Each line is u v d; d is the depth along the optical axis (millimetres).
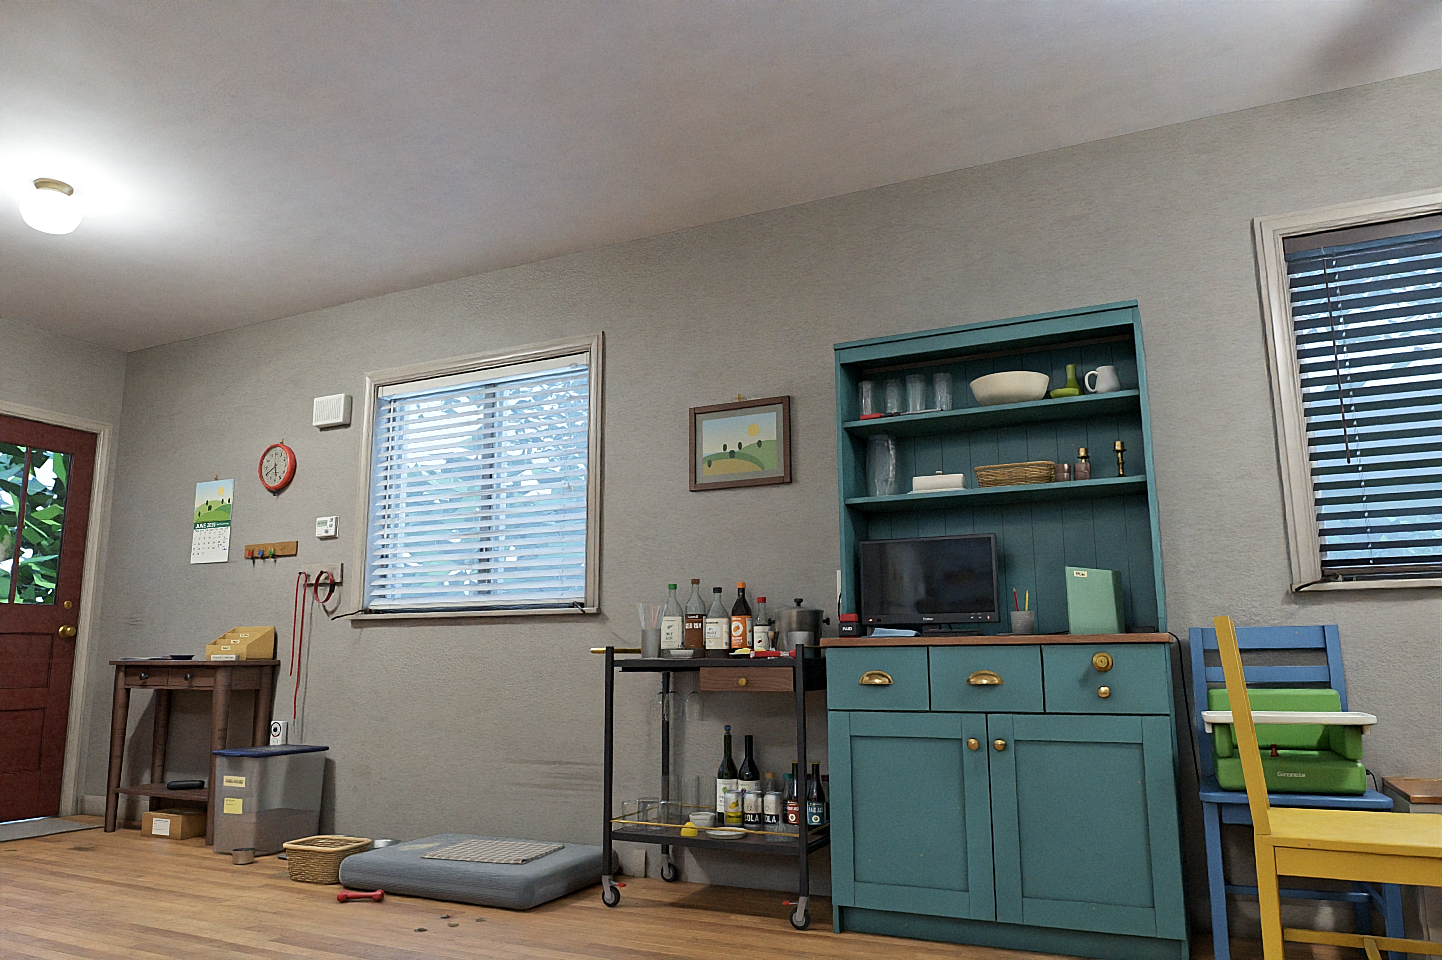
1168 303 3137
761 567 3616
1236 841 2823
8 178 3510
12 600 4886
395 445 4656
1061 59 2864
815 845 3027
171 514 5142
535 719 3944
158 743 4803
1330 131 3004
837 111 3139
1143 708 2589
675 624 3596
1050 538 3173
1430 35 2739
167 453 5236
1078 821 2623
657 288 4010
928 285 3502
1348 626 2785
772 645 3217
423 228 3974
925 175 3563
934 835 2780
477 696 4087
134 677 4638
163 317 4975
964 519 3305
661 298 3994
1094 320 2966
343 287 4599
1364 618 2771
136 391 5443
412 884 3306
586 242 4124
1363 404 2875
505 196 3705
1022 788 2698
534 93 3026
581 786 3804
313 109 3099
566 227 3978
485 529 4321
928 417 3162
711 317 3876
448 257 4266
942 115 3164
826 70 2917
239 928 2934
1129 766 2589
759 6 2625
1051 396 3040
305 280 4508
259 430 4939
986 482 3083
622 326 4057
